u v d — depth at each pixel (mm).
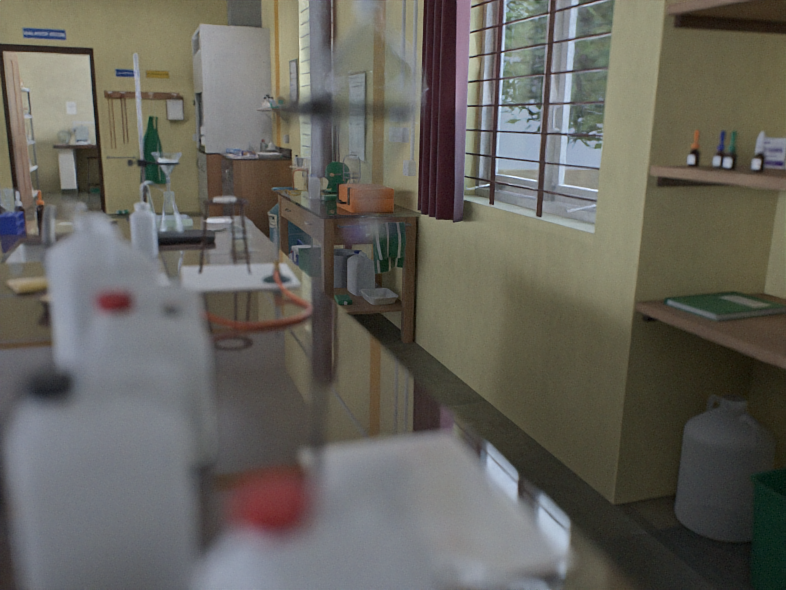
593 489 2721
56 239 2598
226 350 1376
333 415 1084
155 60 9769
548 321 2966
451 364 3965
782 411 2562
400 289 4698
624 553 2321
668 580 2189
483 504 784
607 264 2561
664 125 2309
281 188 7237
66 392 586
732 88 2358
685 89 2302
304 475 901
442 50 3431
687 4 2132
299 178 7524
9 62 9700
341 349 1394
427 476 843
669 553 2326
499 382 3424
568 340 2832
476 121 3808
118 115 9783
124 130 9850
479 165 3826
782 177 1887
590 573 716
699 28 2239
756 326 2167
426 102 3665
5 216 2617
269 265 2142
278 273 1883
